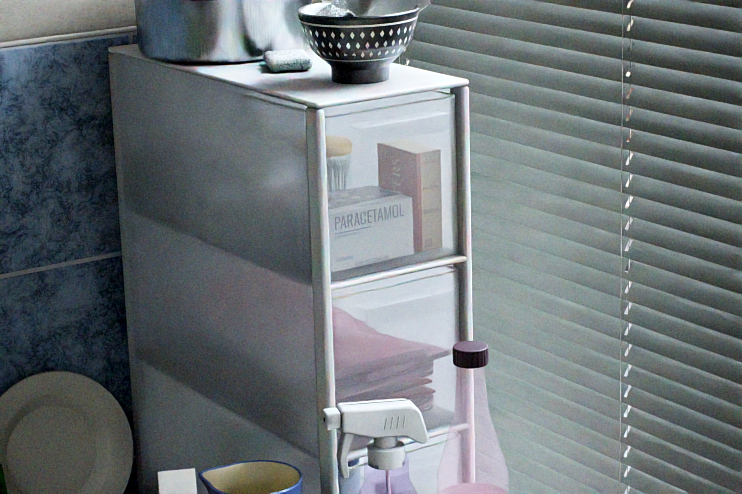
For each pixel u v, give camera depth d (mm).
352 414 1703
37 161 2029
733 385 1707
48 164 2037
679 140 1715
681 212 1725
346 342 1871
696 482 1771
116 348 2133
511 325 1977
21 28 1994
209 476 1807
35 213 2040
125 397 2153
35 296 2061
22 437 2075
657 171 1736
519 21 1882
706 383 1731
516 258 1942
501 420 2016
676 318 1760
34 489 2080
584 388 1895
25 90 2004
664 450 1800
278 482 1825
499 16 1910
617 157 1783
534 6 1853
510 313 1967
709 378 1731
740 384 1688
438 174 1811
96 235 2088
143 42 1937
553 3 1815
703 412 1739
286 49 1919
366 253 1778
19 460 2072
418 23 2030
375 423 1711
